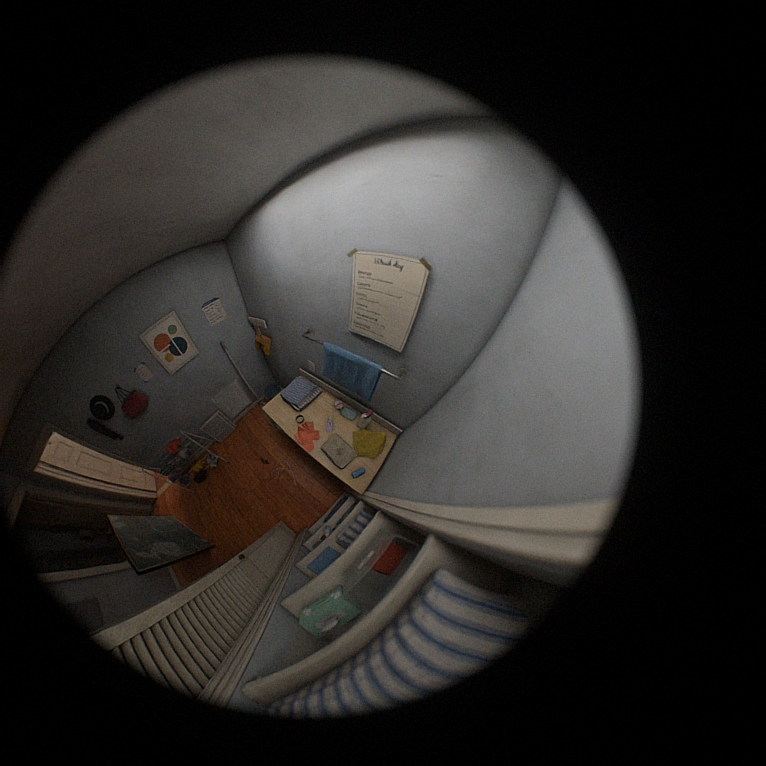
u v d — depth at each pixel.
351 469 0.776
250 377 1.943
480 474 0.096
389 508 0.306
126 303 0.343
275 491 1.371
